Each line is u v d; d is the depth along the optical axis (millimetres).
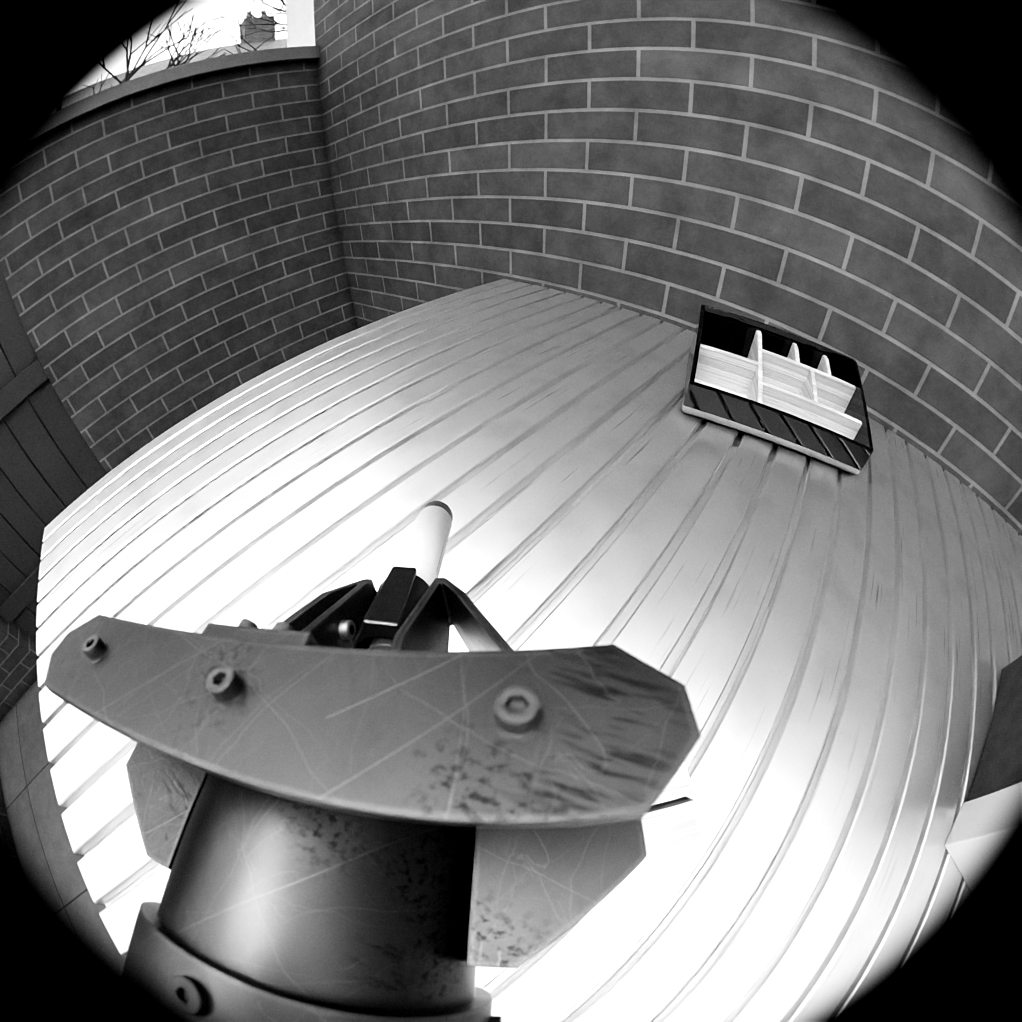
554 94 526
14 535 751
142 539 323
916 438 469
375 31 541
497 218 855
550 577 295
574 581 306
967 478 400
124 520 343
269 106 741
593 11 322
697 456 392
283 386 527
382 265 1277
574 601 280
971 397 337
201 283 1012
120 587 279
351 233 1270
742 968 91
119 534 328
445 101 665
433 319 677
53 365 678
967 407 352
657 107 440
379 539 327
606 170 603
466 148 749
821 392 422
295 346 1481
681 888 142
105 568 294
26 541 810
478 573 299
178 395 1163
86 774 149
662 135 480
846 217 363
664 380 506
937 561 275
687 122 431
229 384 1325
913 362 410
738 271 576
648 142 507
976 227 177
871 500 345
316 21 546
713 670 236
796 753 186
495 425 430
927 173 194
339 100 816
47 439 797
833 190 348
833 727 197
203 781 52
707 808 174
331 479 376
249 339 1296
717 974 93
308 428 442
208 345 1168
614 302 812
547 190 718
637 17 297
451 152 781
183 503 360
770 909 116
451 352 567
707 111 392
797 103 276
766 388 410
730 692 233
